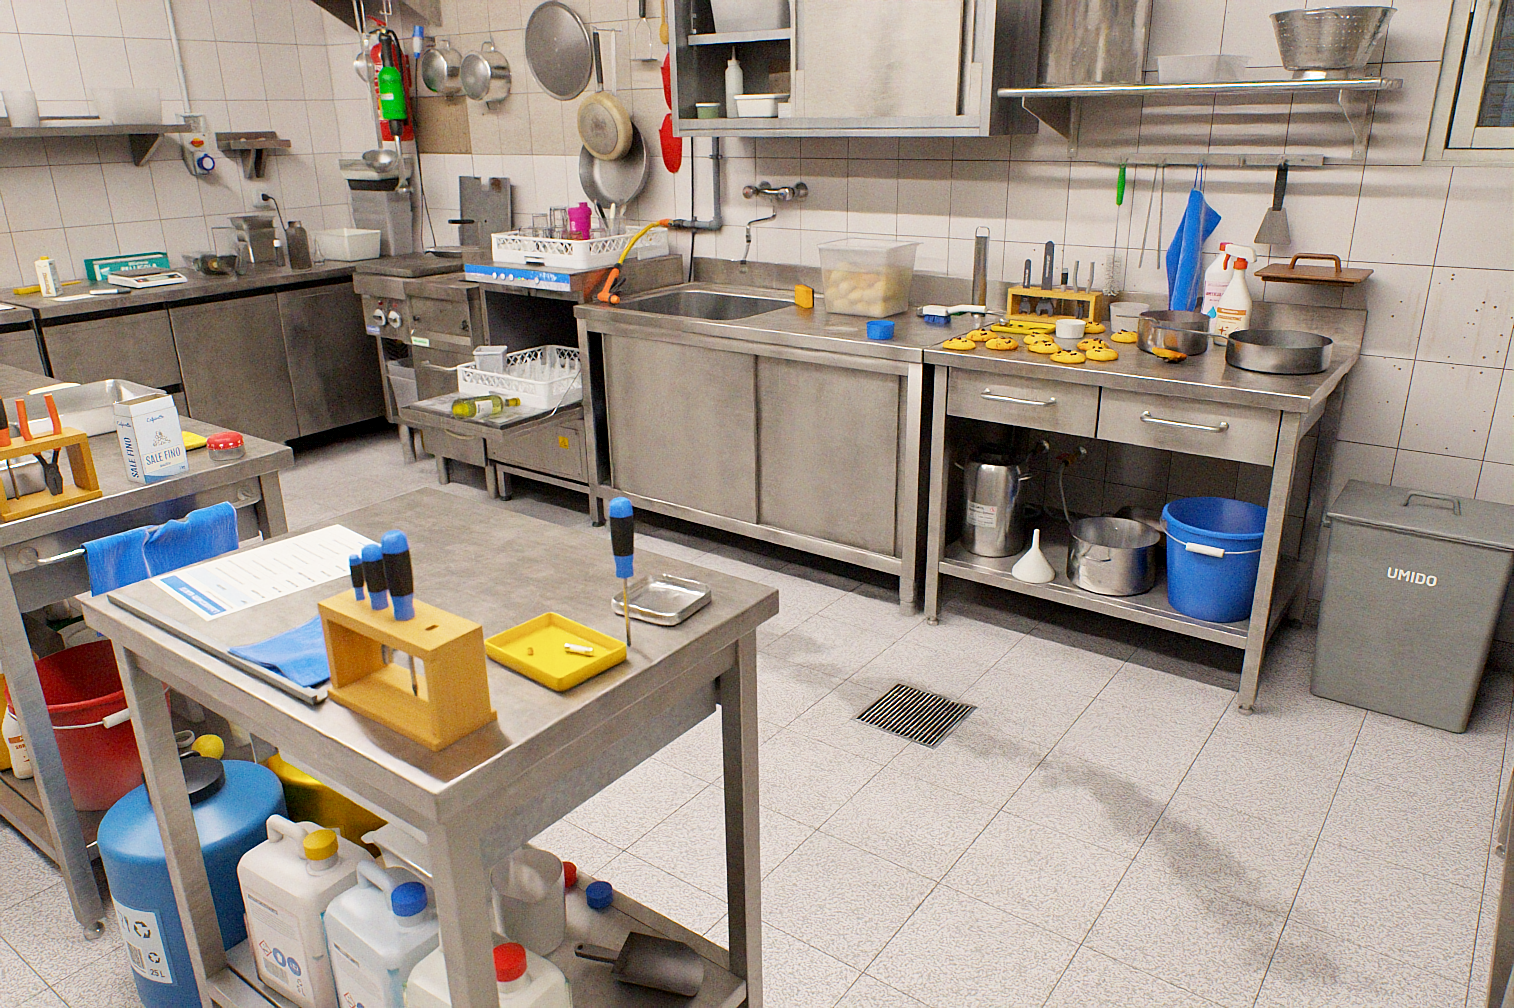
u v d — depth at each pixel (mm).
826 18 3297
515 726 1193
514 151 4758
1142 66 3126
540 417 3857
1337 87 2523
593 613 1460
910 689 2979
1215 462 3326
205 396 4485
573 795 1353
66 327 4015
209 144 4973
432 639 1133
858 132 3334
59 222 4541
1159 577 3110
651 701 1382
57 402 2462
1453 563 2589
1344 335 2991
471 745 1159
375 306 4646
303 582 1573
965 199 3567
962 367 2975
